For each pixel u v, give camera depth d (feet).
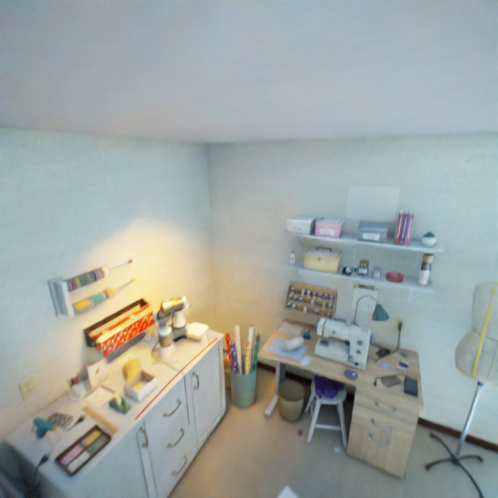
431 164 6.269
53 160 4.945
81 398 5.579
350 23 1.100
